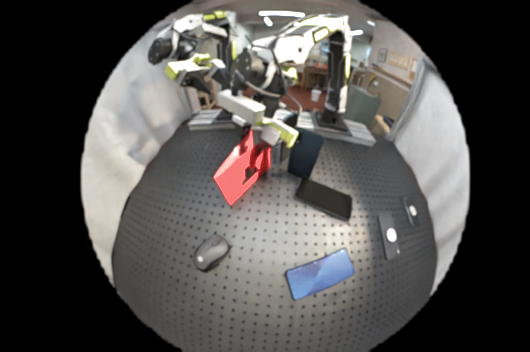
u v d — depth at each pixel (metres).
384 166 0.465
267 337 0.144
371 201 0.358
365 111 1.732
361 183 0.401
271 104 0.226
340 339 0.122
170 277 0.202
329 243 0.285
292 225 0.313
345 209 0.323
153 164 0.417
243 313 0.180
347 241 0.286
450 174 0.207
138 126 0.316
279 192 0.369
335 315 0.173
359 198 0.365
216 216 0.315
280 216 0.326
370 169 0.446
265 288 0.221
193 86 0.194
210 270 0.233
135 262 0.187
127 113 0.239
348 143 0.539
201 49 0.164
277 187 0.379
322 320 0.169
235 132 0.543
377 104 1.568
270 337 0.144
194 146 0.483
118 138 0.233
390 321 0.106
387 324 0.102
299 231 0.304
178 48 0.142
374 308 0.163
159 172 0.393
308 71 3.436
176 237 0.267
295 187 0.382
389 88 1.245
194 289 0.197
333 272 0.233
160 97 0.406
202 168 0.416
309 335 0.145
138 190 0.335
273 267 0.250
